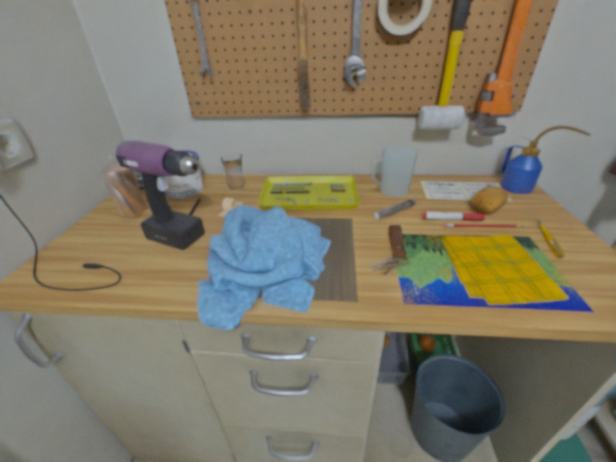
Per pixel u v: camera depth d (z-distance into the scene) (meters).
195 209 0.815
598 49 0.739
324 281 0.575
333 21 0.737
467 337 1.222
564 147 0.874
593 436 1.122
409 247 0.651
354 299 0.536
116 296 0.568
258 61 0.801
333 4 0.719
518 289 0.537
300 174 0.977
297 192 0.861
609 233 1.014
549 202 0.777
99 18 0.800
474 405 1.017
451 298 0.531
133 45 0.828
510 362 0.923
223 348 0.621
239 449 0.909
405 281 0.569
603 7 0.694
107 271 0.627
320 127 0.906
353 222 0.739
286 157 0.969
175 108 0.914
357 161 0.955
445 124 0.792
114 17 0.795
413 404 1.031
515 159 0.801
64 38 0.761
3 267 0.632
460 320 0.493
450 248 0.637
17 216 0.625
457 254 0.619
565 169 0.909
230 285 0.522
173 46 0.821
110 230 0.753
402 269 0.596
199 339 0.611
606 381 0.599
